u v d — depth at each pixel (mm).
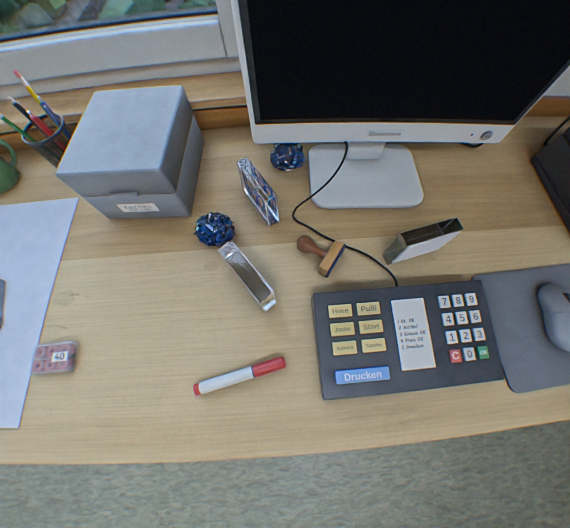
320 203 443
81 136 363
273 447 317
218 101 473
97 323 381
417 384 325
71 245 434
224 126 529
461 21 230
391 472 1017
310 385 345
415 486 995
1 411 332
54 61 421
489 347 335
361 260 413
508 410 326
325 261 382
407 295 355
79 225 449
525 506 951
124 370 355
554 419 319
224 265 414
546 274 394
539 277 392
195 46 428
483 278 394
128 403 338
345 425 325
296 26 237
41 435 323
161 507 981
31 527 947
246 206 456
